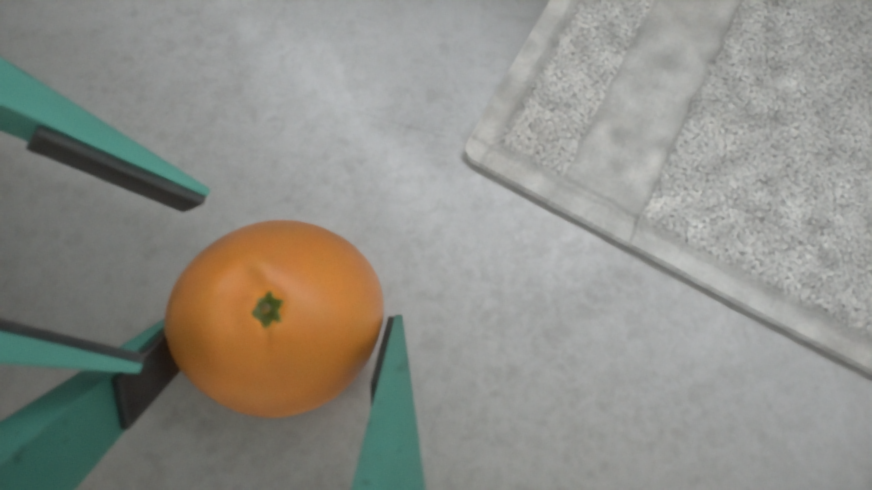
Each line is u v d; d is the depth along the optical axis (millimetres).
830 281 178
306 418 161
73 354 104
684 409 169
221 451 157
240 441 158
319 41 194
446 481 159
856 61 201
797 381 173
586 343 172
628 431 166
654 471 163
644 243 178
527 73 191
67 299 165
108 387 120
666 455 165
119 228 172
